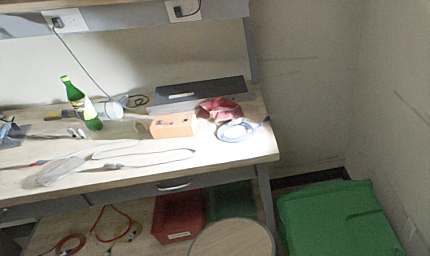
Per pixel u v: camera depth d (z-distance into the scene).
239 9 1.073
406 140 1.244
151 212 1.699
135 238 1.571
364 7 1.389
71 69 1.284
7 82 1.261
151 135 1.156
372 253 1.247
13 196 0.933
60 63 1.257
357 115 1.725
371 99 1.501
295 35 1.406
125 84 1.382
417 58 1.065
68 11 0.956
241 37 1.355
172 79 1.417
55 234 1.601
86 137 1.156
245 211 1.683
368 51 1.434
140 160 1.047
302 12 1.340
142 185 1.090
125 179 0.986
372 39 1.371
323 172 2.148
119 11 0.993
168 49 1.318
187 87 1.353
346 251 1.224
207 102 1.257
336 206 1.394
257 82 1.450
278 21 1.343
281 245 1.806
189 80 1.440
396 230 1.502
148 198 1.779
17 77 1.256
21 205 1.026
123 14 1.001
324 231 1.297
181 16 0.978
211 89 1.333
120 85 1.380
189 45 1.327
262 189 1.264
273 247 1.092
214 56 1.387
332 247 1.239
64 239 1.571
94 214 1.697
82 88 1.350
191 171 1.029
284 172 2.057
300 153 1.963
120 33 1.231
